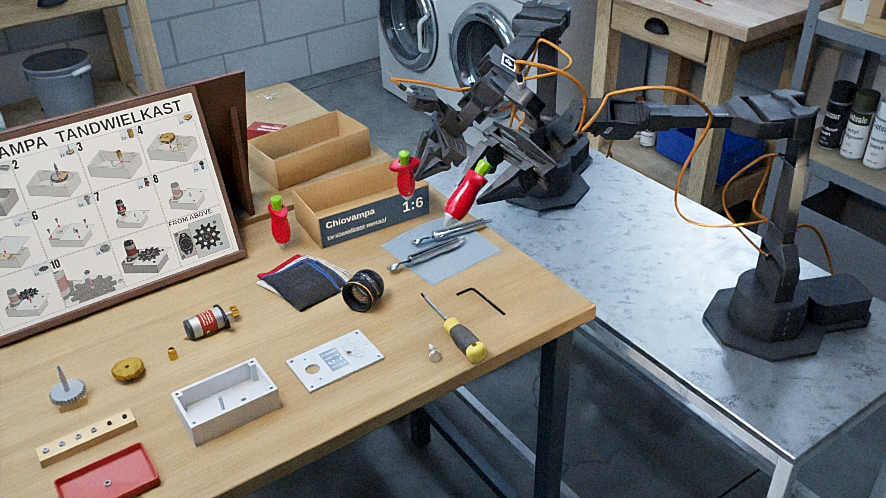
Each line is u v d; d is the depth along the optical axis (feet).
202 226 4.924
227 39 13.057
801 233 8.518
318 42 14.003
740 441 6.629
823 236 8.306
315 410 4.004
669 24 8.423
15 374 4.268
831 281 5.044
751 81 9.815
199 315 4.446
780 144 8.207
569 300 4.666
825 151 8.096
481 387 7.823
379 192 5.686
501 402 7.653
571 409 7.558
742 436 4.401
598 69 9.535
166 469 3.722
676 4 8.041
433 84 4.687
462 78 11.148
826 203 8.798
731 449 7.122
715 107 4.211
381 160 6.096
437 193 5.682
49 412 4.036
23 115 11.152
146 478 3.666
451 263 4.987
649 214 6.053
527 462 6.560
